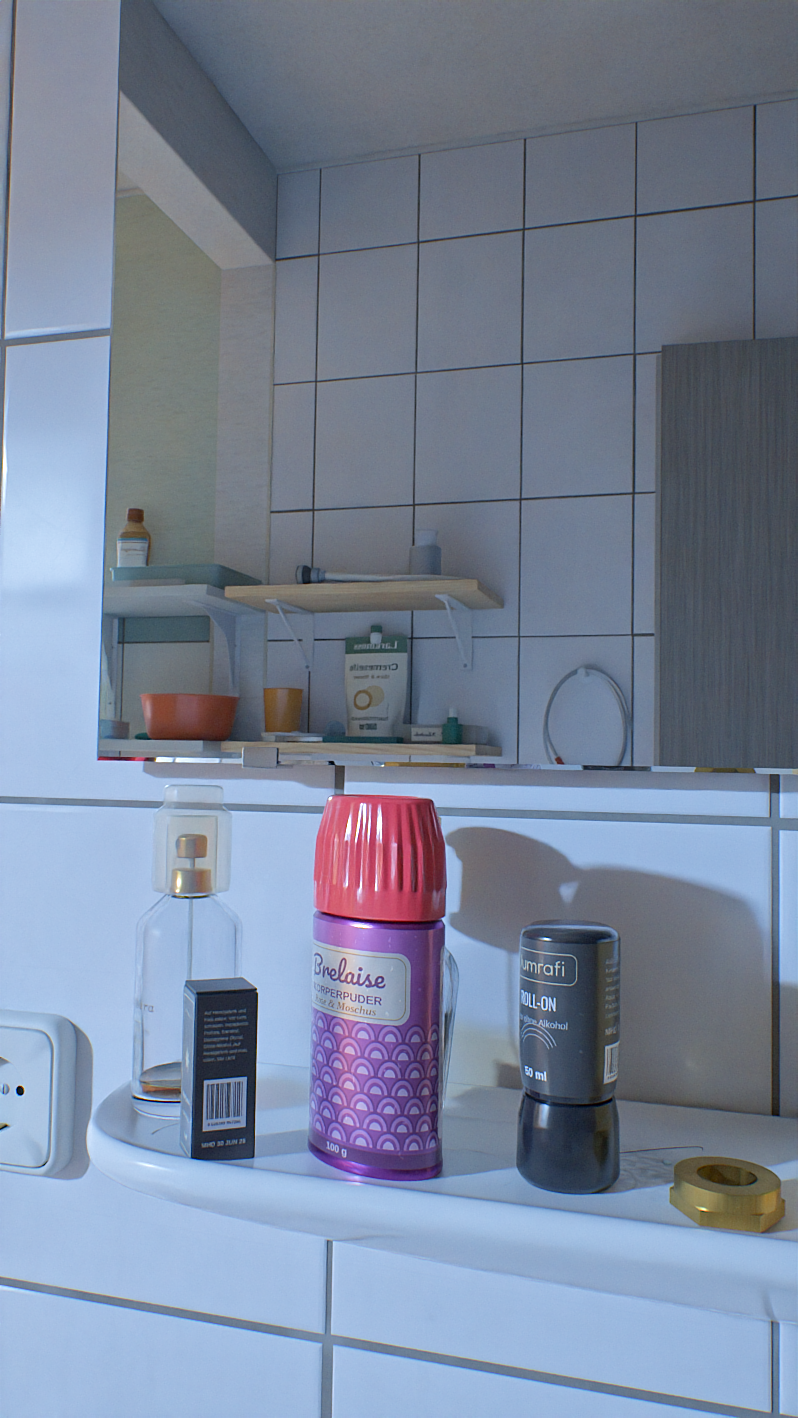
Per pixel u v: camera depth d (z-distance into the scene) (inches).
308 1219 15.31
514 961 20.02
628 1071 19.33
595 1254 14.07
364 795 17.74
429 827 16.28
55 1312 22.31
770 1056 18.70
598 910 19.63
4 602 23.55
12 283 23.93
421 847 16.11
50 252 23.69
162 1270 21.67
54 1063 22.05
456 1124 18.41
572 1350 19.35
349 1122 16.14
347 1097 16.19
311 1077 17.02
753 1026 18.78
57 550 23.24
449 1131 18.06
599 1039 15.59
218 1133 16.44
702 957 19.08
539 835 20.01
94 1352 22.01
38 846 22.99
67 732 22.94
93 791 22.69
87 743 22.79
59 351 23.48
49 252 23.70
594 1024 15.57
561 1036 15.55
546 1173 15.52
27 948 22.94
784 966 18.69
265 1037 21.31
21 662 23.35
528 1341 19.57
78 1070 22.44
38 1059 22.13
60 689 23.04
